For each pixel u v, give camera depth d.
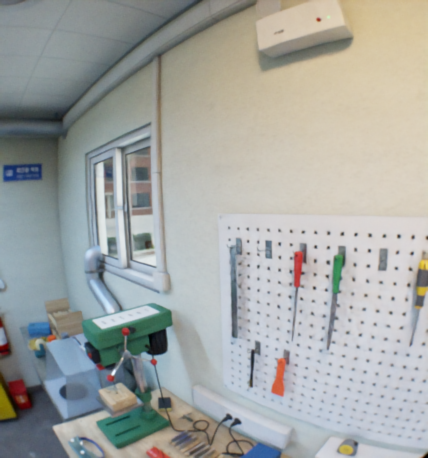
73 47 1.186
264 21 0.682
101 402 0.958
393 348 0.553
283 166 0.792
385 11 0.479
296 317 0.769
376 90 0.563
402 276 0.546
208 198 1.018
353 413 0.617
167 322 1.096
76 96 1.916
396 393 0.527
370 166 0.609
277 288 0.812
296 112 0.740
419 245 0.513
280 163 0.798
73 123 2.085
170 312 1.109
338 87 0.637
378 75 0.550
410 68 0.481
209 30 0.938
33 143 2.276
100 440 0.891
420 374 0.484
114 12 0.956
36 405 1.932
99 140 1.677
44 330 2.111
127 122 1.402
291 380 0.783
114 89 1.511
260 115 0.828
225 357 0.991
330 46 0.627
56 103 1.969
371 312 0.605
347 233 0.649
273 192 0.824
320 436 0.714
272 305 0.828
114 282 1.659
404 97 0.513
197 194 1.057
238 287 0.921
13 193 2.165
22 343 2.157
